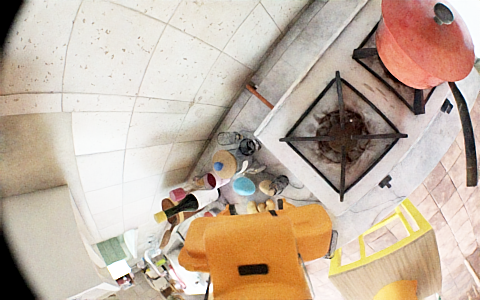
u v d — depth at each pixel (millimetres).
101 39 116
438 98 201
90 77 136
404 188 309
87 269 104
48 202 106
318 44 380
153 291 1238
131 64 186
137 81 217
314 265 1321
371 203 353
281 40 425
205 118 462
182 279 958
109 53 141
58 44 59
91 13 77
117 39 137
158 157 409
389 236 985
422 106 199
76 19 63
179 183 629
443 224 711
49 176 121
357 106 292
